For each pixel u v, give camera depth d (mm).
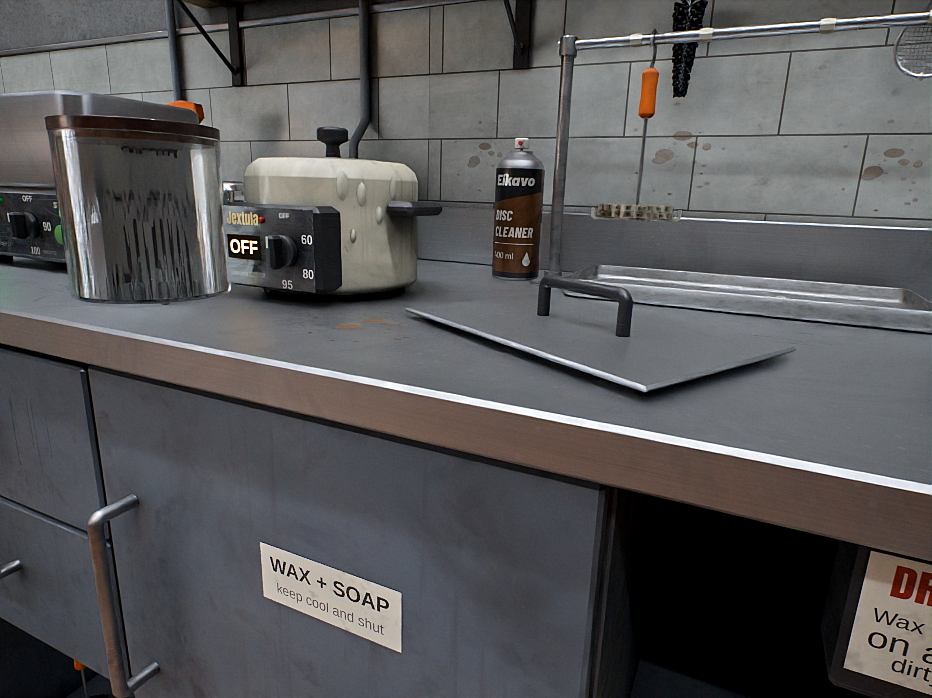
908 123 703
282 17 1045
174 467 485
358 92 1016
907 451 283
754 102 767
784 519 275
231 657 509
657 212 684
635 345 428
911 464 269
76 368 517
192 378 436
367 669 437
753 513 281
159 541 518
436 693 412
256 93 1111
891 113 708
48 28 1326
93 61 1282
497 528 359
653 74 663
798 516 272
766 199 785
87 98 676
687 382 379
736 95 774
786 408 337
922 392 373
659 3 789
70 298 586
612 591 381
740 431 301
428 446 370
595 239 879
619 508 357
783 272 781
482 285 752
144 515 519
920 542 253
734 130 784
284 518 440
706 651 694
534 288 741
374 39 981
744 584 817
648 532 562
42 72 1363
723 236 803
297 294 647
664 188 837
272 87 1092
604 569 355
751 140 778
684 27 733
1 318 531
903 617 288
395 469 383
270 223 569
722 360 395
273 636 477
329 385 379
